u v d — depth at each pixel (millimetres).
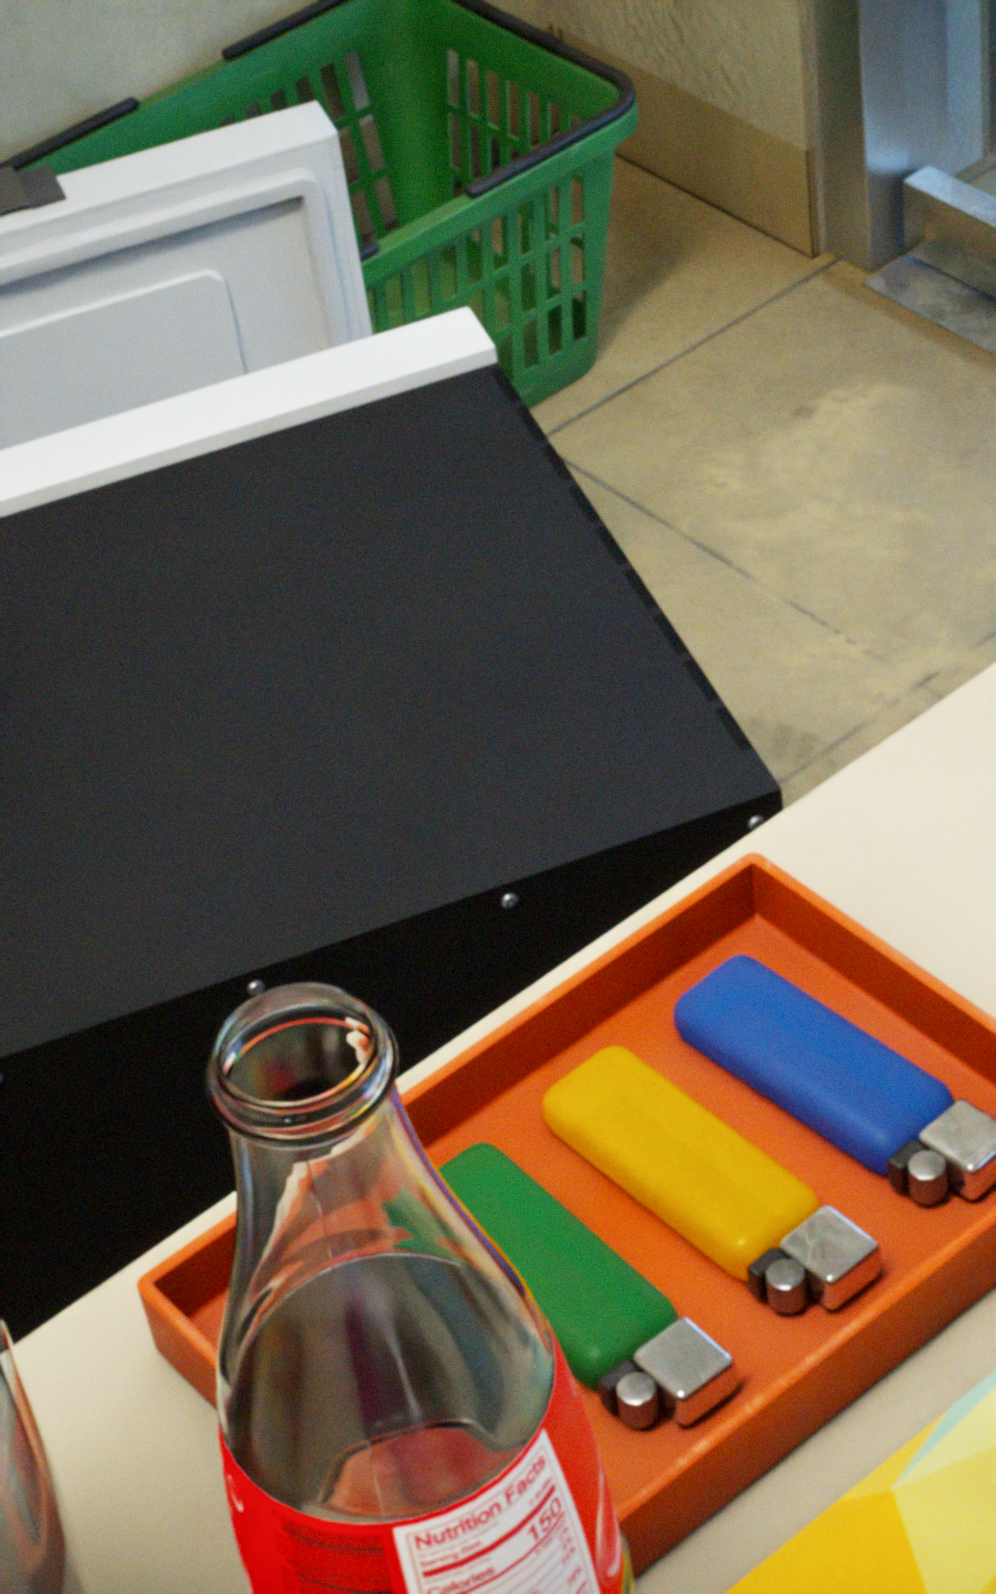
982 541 2238
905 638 2173
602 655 1327
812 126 2438
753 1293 634
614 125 2265
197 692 1339
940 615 2186
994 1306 634
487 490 1417
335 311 1722
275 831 1271
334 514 1417
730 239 2548
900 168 2451
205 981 1215
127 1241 1286
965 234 2420
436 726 1306
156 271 1676
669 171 2607
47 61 2321
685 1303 639
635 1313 623
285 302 1717
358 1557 453
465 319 1500
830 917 689
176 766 1306
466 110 2453
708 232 2559
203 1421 636
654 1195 648
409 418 1463
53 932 1244
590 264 2358
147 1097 1239
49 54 2319
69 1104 1226
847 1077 661
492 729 1301
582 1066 673
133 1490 626
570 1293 628
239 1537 474
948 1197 651
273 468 1447
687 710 1296
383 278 2212
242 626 1367
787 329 2450
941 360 2398
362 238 2608
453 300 2276
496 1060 677
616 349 2457
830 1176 658
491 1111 682
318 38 2426
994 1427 610
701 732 1285
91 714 1336
